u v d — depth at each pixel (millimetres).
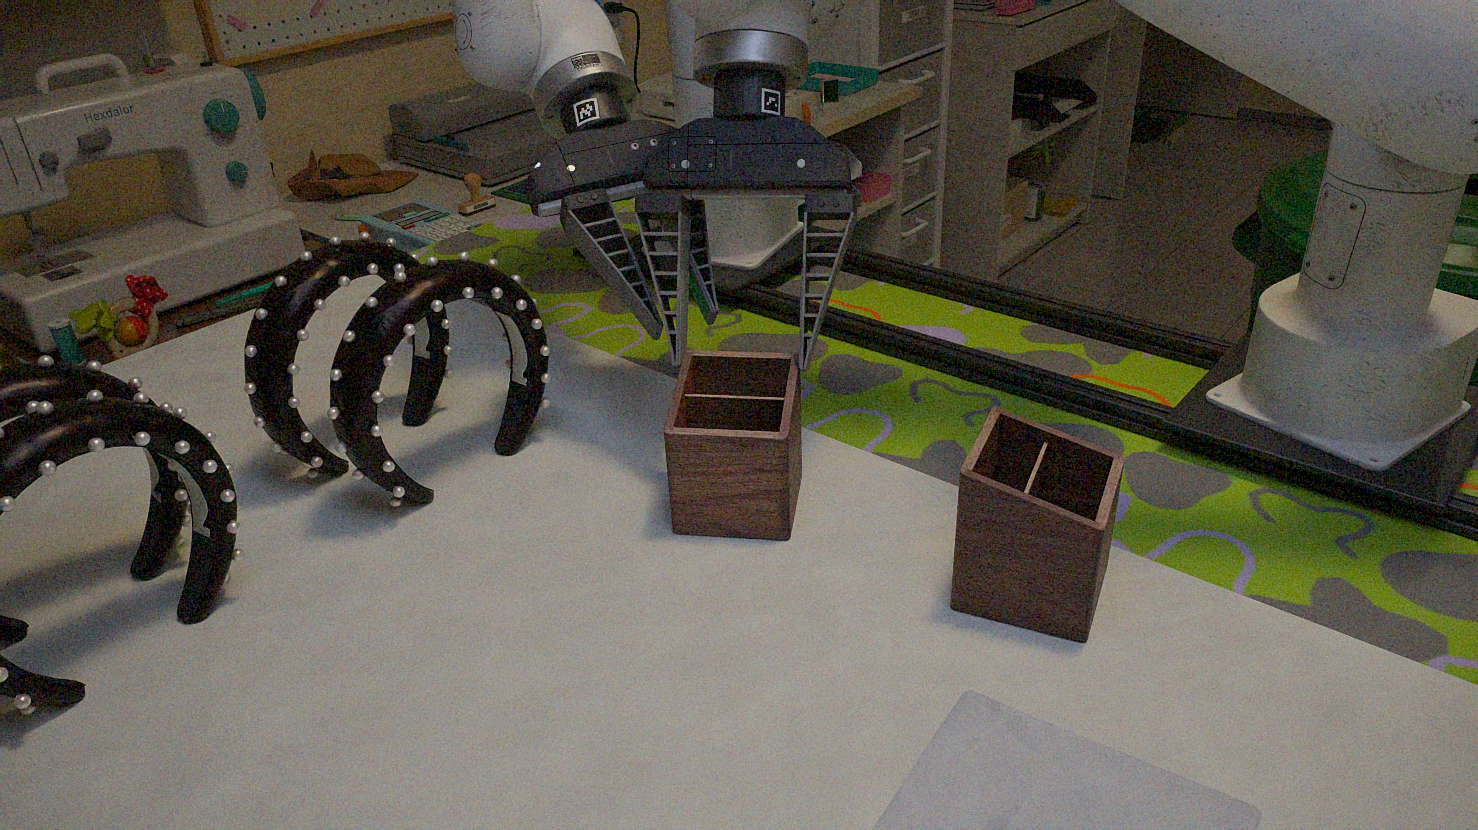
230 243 1429
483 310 1056
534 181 764
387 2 1859
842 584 671
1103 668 598
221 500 651
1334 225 696
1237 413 773
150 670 633
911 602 653
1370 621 621
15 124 1236
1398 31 534
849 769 545
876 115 2157
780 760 552
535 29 780
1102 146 3700
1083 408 828
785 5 696
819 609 652
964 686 591
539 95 800
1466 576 651
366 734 581
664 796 536
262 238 1461
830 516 733
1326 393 716
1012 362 871
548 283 1109
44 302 1276
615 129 793
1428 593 640
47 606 689
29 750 582
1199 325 2888
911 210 2817
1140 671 595
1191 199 3719
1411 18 532
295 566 713
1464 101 543
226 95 1403
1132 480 755
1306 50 548
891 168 2354
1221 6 548
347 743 576
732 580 679
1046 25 2874
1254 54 559
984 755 547
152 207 1681
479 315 1046
